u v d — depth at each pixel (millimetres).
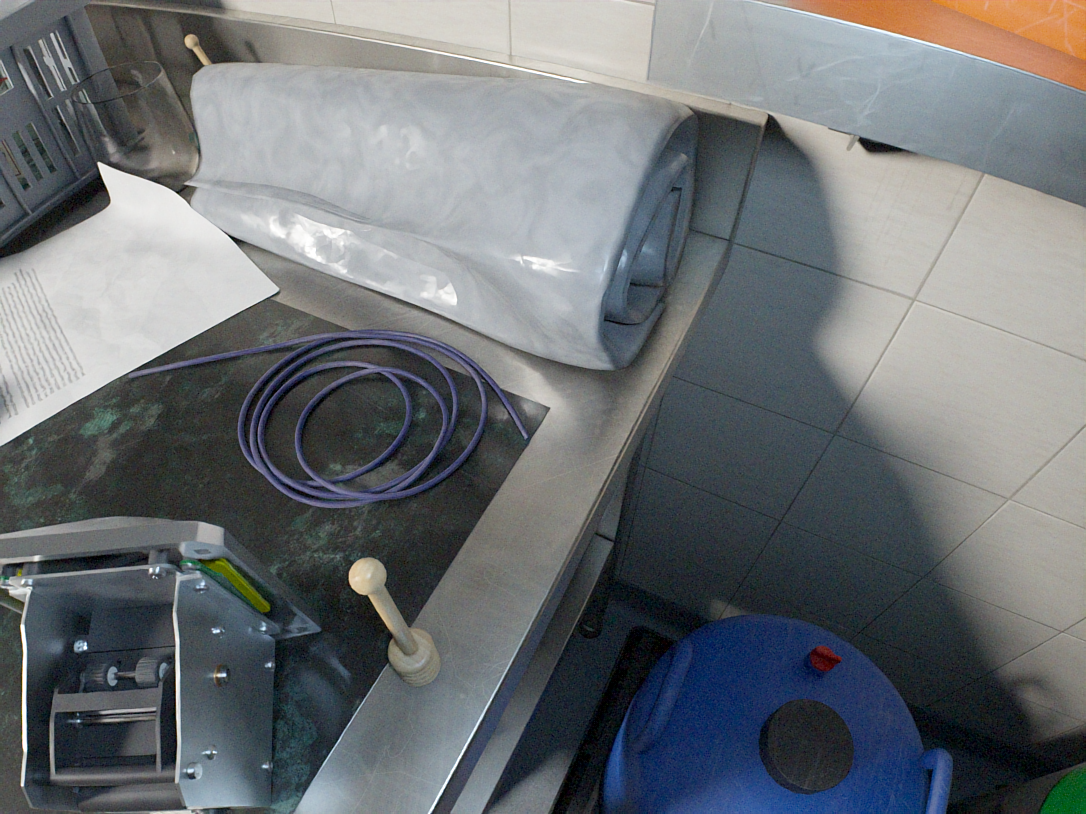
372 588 207
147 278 462
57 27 463
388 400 391
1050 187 158
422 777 263
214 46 586
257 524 336
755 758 561
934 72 153
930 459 597
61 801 195
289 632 293
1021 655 752
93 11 619
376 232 443
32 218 500
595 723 1026
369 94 394
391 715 279
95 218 513
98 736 203
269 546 328
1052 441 516
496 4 465
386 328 432
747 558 872
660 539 942
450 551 329
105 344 417
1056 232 399
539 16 458
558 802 930
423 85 387
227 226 479
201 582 212
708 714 597
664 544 947
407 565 324
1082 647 685
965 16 165
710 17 169
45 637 206
